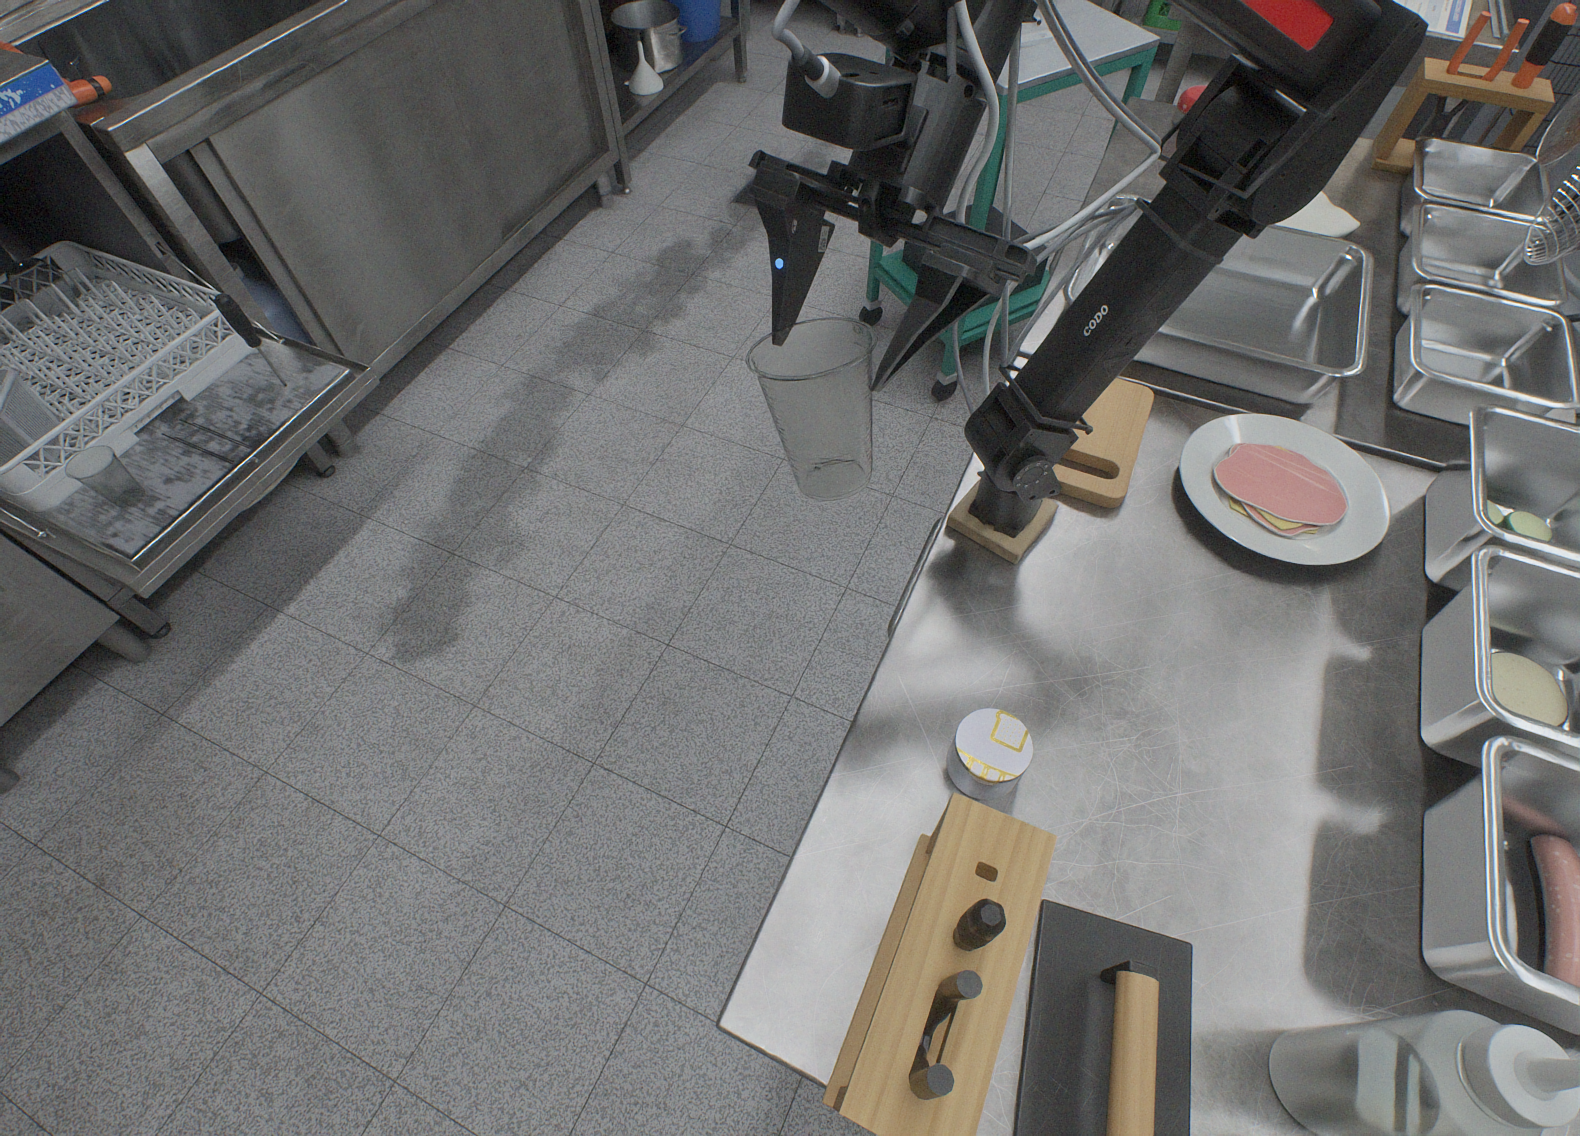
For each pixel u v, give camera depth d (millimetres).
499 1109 1236
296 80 1555
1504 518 742
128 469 1350
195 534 1301
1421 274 889
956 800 506
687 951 1359
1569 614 636
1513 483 754
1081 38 1548
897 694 680
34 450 1251
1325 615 713
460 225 2074
